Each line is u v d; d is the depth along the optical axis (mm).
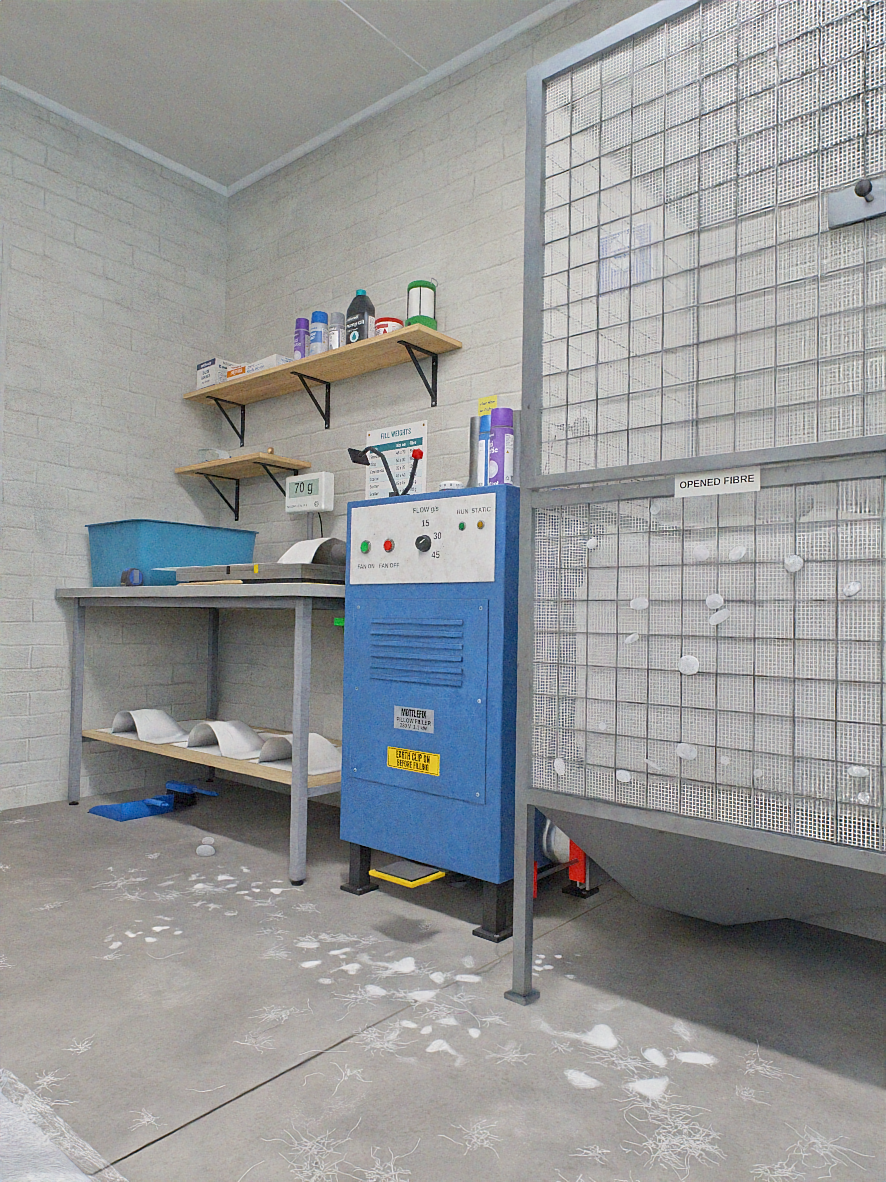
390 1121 1131
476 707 1804
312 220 3192
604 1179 1022
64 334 3021
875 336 1857
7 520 2863
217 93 2914
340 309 3066
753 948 1755
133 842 2476
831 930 1867
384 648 1997
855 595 1190
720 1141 1101
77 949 1686
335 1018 1417
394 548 1986
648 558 1362
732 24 1411
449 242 2718
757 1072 1271
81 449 3069
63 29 2607
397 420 2849
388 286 2901
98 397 3121
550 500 1485
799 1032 1398
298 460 3095
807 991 1555
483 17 2521
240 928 1815
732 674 1265
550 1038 1363
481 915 1921
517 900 1503
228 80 2841
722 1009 1476
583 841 1547
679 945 1764
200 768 3462
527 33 2534
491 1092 1205
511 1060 1288
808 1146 1094
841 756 1163
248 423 3424
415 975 1593
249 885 2103
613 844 1492
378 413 2913
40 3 2497
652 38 1449
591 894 2068
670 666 1363
